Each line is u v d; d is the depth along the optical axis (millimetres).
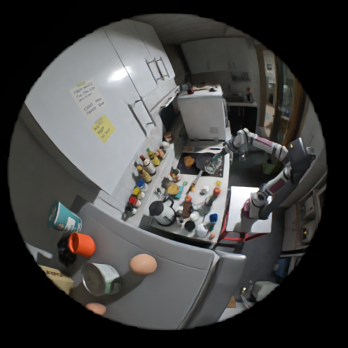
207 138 1341
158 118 1174
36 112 128
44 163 341
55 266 197
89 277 132
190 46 1254
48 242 306
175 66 1414
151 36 403
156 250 195
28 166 257
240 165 1950
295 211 797
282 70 582
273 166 1411
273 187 417
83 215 316
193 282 134
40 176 323
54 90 152
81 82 218
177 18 326
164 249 192
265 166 1542
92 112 290
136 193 874
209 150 1261
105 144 360
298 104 565
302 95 445
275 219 1146
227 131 1381
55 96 163
